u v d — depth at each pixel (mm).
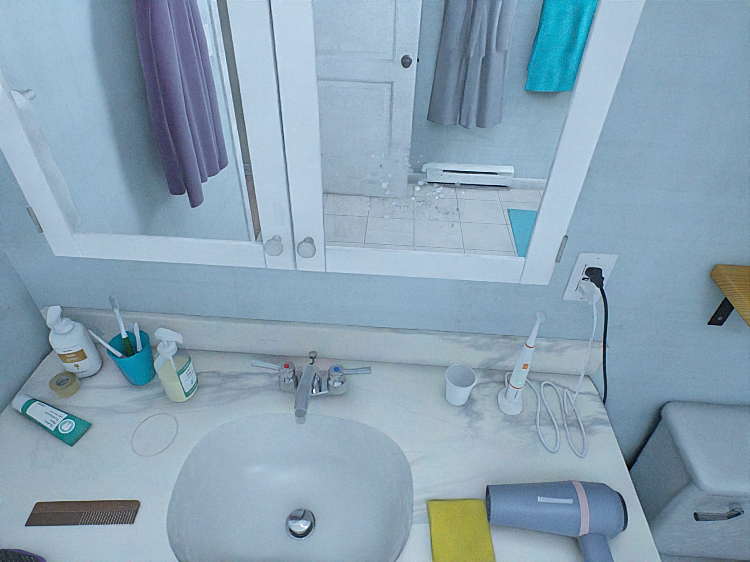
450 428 926
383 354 1032
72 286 993
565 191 616
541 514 738
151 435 899
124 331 957
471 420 941
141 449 876
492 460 875
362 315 990
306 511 928
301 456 1007
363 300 962
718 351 987
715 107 676
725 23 608
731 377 1035
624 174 751
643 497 1167
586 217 805
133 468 847
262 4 501
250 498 960
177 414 936
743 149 712
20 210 875
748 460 973
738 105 672
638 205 784
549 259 687
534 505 743
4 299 949
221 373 1017
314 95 559
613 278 884
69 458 859
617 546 763
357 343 1015
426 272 719
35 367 1046
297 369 1030
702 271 860
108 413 934
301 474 999
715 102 671
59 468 844
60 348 935
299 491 976
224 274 943
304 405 844
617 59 512
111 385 986
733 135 699
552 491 753
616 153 729
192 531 860
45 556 733
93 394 968
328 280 934
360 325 1009
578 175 601
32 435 893
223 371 1022
